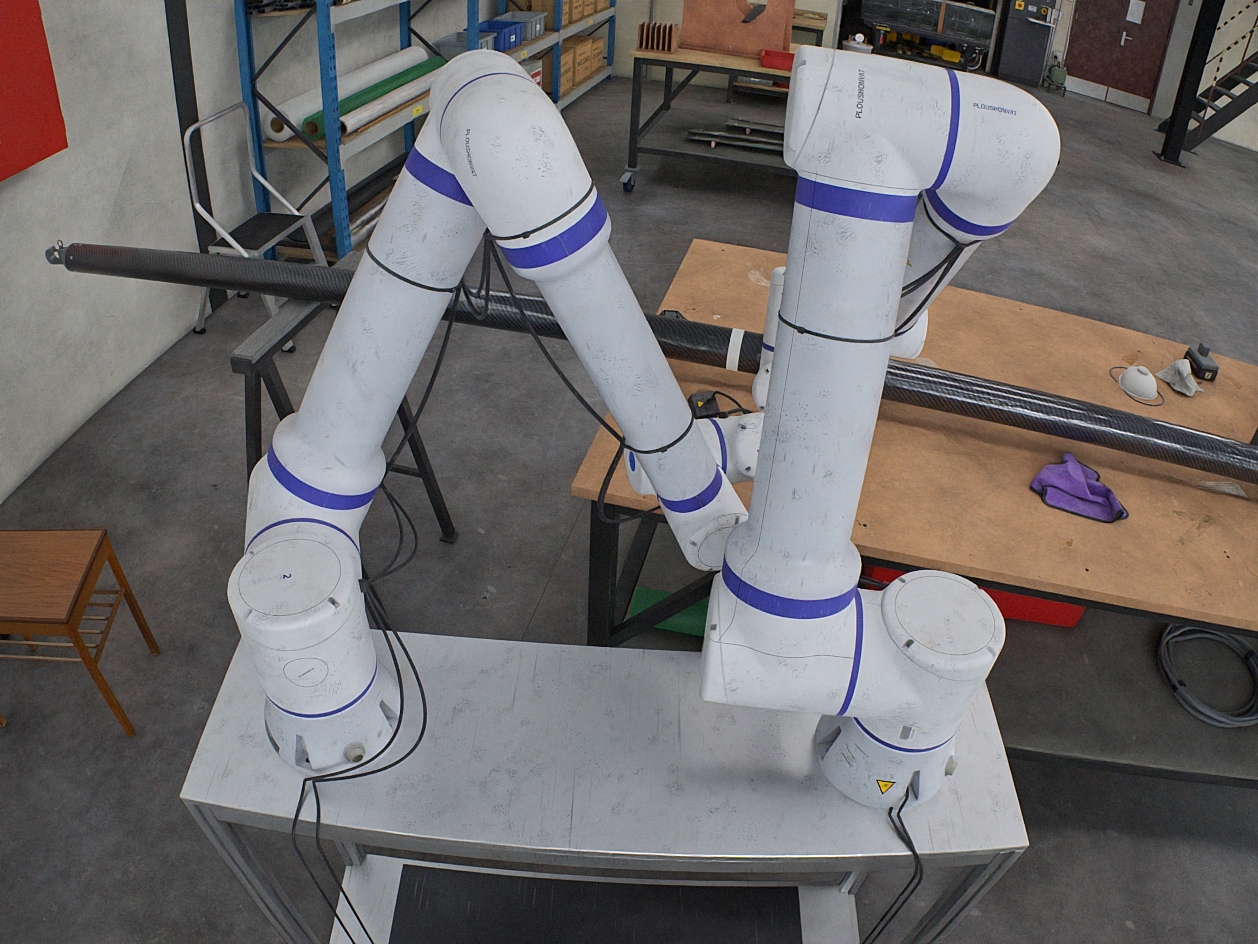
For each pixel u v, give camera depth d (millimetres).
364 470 1062
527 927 1559
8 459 2751
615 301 875
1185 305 4791
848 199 733
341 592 938
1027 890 1871
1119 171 7223
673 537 2295
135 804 1902
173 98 3203
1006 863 1044
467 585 2629
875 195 727
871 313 780
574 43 6899
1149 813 2028
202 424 3198
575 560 2743
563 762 1103
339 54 4394
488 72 796
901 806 1041
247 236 3497
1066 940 1749
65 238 2816
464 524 2844
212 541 2693
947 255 886
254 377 1920
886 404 1877
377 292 924
